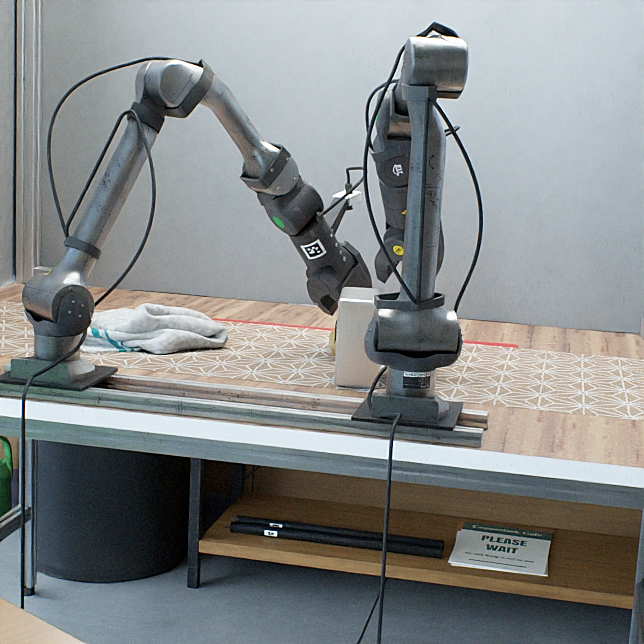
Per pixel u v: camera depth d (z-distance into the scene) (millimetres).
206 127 2522
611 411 1774
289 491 3148
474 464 1551
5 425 1705
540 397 1837
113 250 2604
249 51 2472
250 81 2482
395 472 1587
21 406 1618
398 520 3008
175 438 1645
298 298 2542
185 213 2565
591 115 2345
